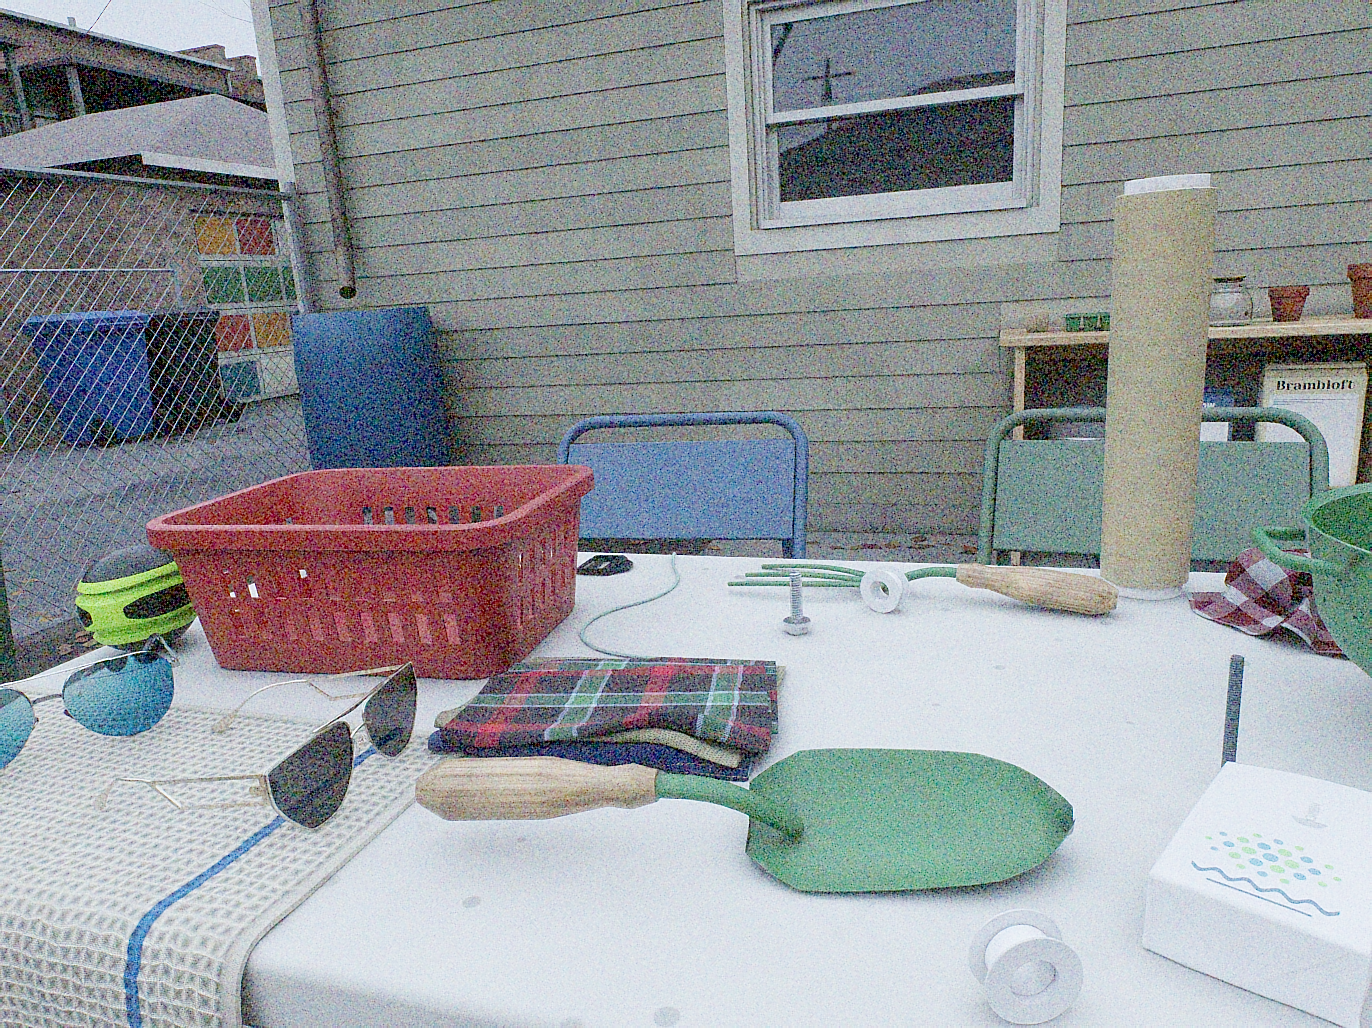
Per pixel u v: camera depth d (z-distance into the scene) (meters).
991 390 3.474
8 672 2.144
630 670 0.636
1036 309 3.360
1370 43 2.872
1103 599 0.703
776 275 3.622
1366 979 0.316
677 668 0.634
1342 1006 0.324
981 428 3.518
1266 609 0.699
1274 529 0.532
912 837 0.442
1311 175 3.003
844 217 3.470
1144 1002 0.342
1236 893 0.345
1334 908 0.334
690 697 0.588
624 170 3.703
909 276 3.466
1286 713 0.548
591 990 0.366
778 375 3.711
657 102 3.595
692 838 0.462
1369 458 2.961
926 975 0.362
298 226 4.162
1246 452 1.303
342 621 0.808
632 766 0.442
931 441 3.592
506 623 0.667
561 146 3.759
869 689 0.616
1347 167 2.969
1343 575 0.476
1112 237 3.224
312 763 0.482
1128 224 0.688
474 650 0.661
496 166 3.865
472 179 3.917
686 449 1.611
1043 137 3.211
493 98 3.796
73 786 0.548
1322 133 2.966
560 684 0.621
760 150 3.553
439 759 0.552
